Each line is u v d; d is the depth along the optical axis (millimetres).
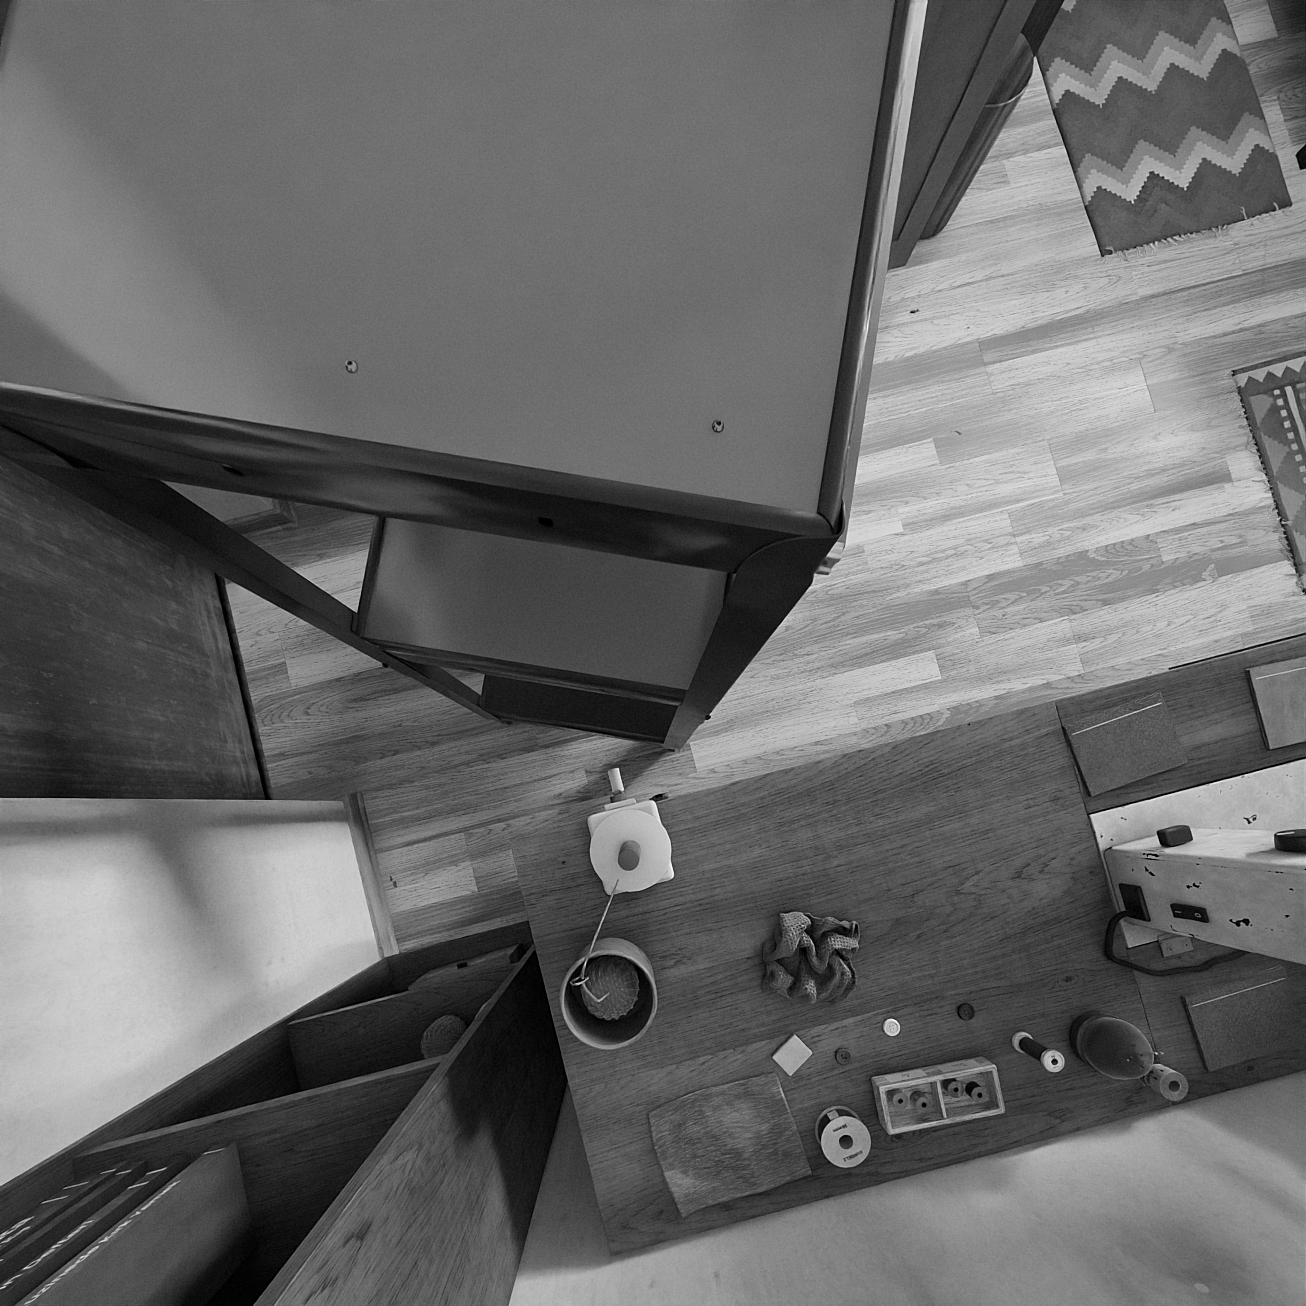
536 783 1288
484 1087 559
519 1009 736
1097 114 1358
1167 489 1323
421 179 246
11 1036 530
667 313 244
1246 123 1358
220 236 244
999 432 1328
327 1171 531
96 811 669
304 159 246
